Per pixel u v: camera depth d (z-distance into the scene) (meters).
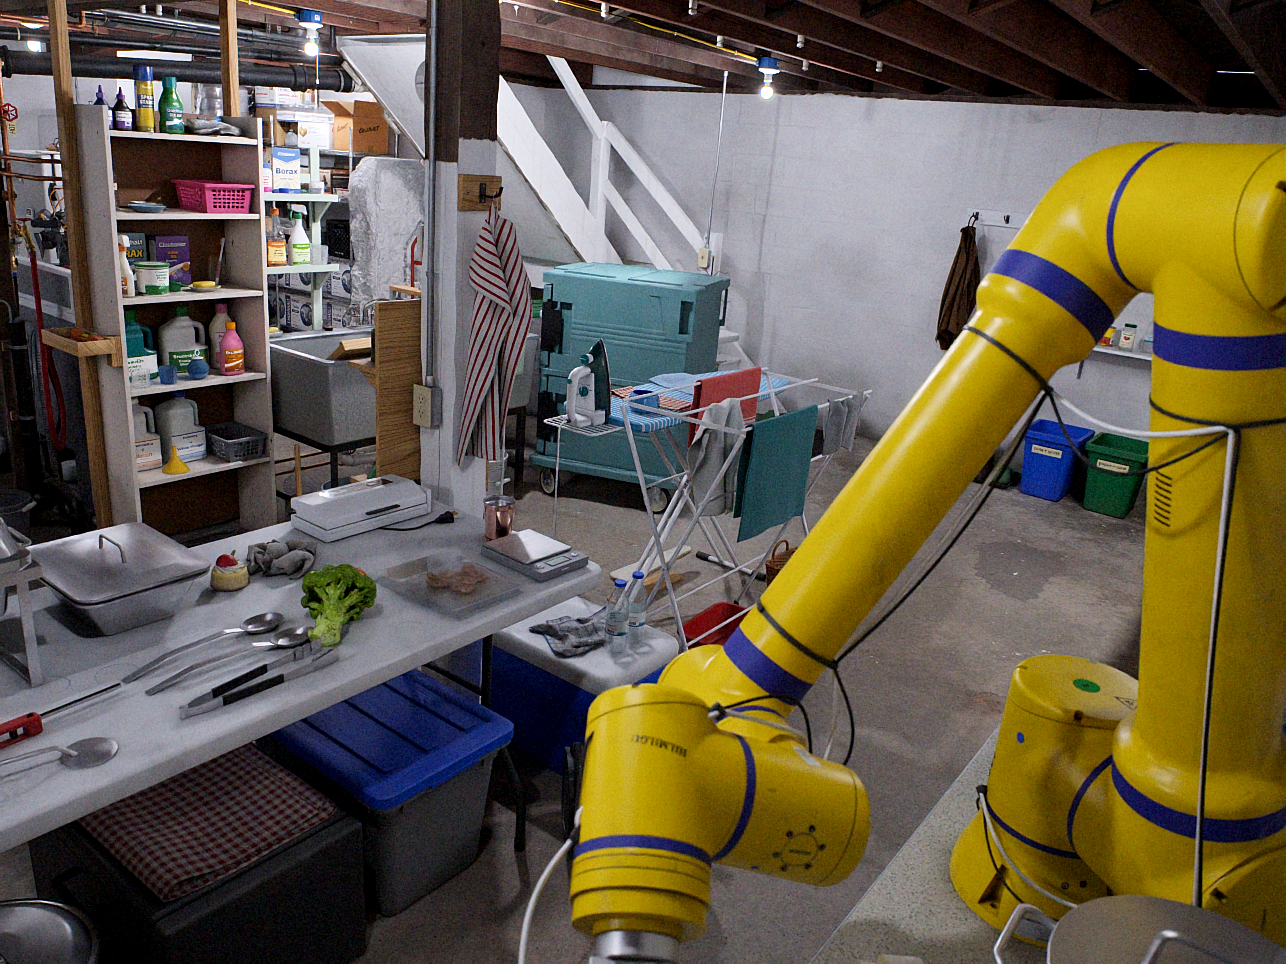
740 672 0.849
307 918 1.919
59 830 1.890
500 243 2.517
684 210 7.231
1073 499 5.732
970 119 5.843
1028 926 1.068
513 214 6.413
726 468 2.813
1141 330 5.511
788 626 0.838
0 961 1.520
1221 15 2.753
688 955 2.169
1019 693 1.065
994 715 3.287
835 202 6.490
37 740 1.498
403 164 6.923
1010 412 0.812
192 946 1.705
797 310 6.833
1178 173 0.693
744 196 6.899
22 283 4.266
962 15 3.216
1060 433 5.865
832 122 6.384
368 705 2.325
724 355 7.171
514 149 5.730
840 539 0.832
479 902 2.273
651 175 6.184
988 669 3.597
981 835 1.130
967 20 3.269
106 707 1.601
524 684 2.759
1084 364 5.741
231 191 3.642
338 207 8.114
